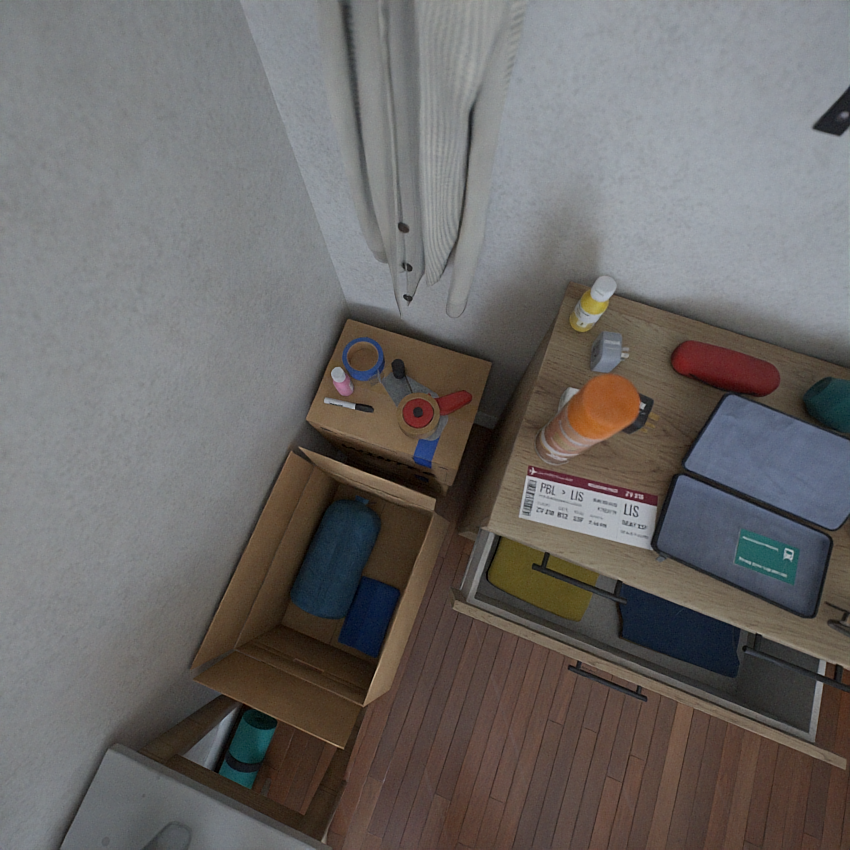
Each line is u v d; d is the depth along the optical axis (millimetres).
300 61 534
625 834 1315
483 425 1628
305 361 996
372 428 1020
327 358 1118
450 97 363
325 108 585
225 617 1017
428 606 1486
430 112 403
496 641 1455
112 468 552
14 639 500
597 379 440
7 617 481
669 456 626
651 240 590
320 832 770
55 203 382
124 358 511
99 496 547
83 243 418
